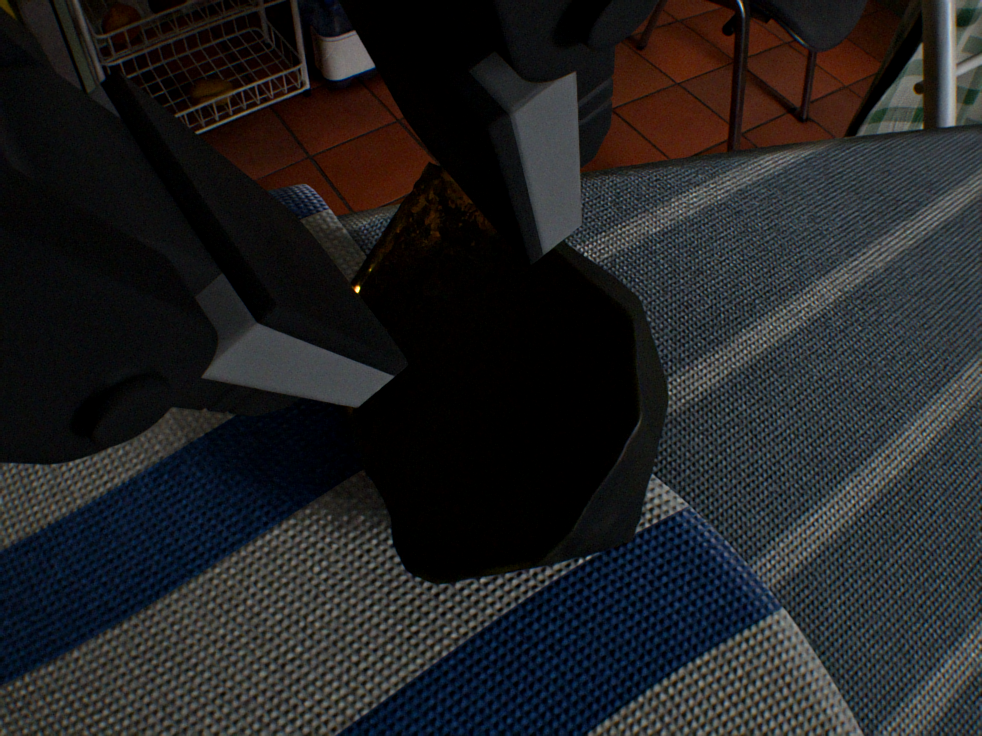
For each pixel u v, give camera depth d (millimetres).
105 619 105
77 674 99
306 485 121
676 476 126
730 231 159
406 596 111
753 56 1737
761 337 143
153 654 103
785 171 172
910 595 115
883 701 105
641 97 1608
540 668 106
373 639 107
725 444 130
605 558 116
